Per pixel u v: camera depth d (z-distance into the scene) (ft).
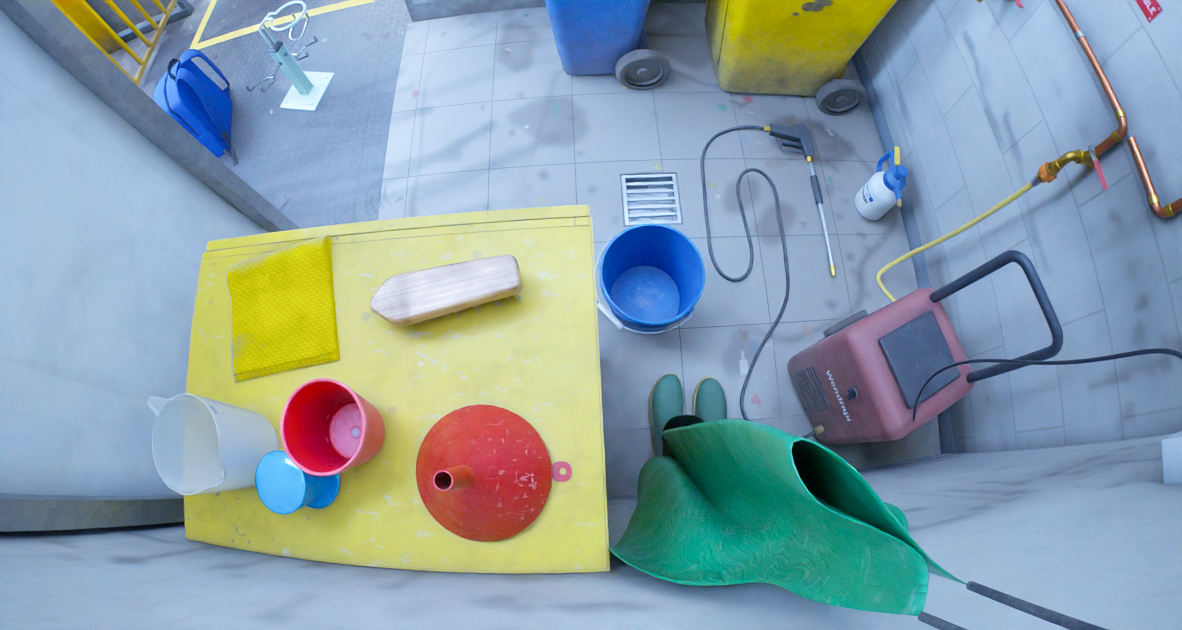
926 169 5.080
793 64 5.434
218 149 5.993
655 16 6.563
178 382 2.425
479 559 1.858
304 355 2.061
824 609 1.135
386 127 6.171
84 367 1.715
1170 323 2.055
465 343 2.080
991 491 2.177
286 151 6.149
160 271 2.316
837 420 4.302
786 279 5.518
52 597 0.759
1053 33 2.776
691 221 5.738
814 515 1.147
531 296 2.125
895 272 5.544
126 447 1.938
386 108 6.252
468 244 2.190
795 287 5.520
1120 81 2.226
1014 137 3.562
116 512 1.677
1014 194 3.358
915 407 3.398
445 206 5.848
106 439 1.805
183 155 2.367
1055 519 1.322
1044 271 3.385
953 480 2.895
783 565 1.246
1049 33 2.821
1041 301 2.626
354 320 2.114
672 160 5.942
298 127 6.244
